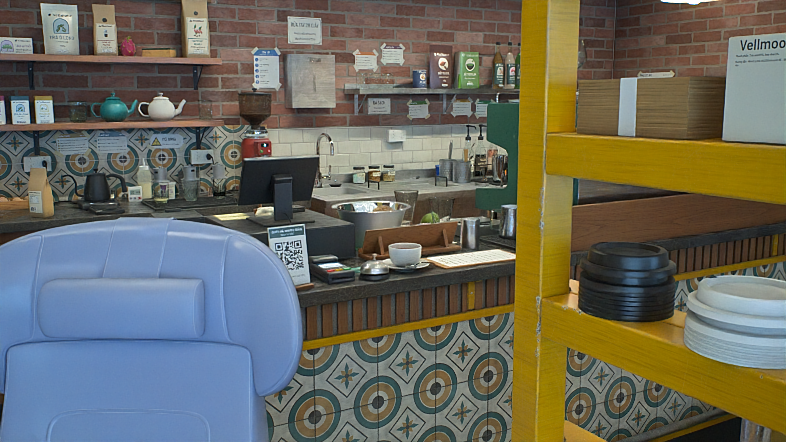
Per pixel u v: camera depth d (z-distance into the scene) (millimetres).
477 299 2280
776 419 519
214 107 4103
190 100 4033
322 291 1946
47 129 3493
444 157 4917
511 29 5051
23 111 3489
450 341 2259
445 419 2291
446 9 4769
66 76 3708
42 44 3635
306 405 2039
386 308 2118
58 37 3530
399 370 2179
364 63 4525
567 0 691
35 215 3280
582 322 677
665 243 2600
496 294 2329
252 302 1258
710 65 4858
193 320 1238
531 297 736
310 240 2240
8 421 1295
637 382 2720
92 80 3772
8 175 3634
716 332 549
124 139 3882
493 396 2377
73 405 1312
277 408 1995
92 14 3730
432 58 4629
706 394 568
